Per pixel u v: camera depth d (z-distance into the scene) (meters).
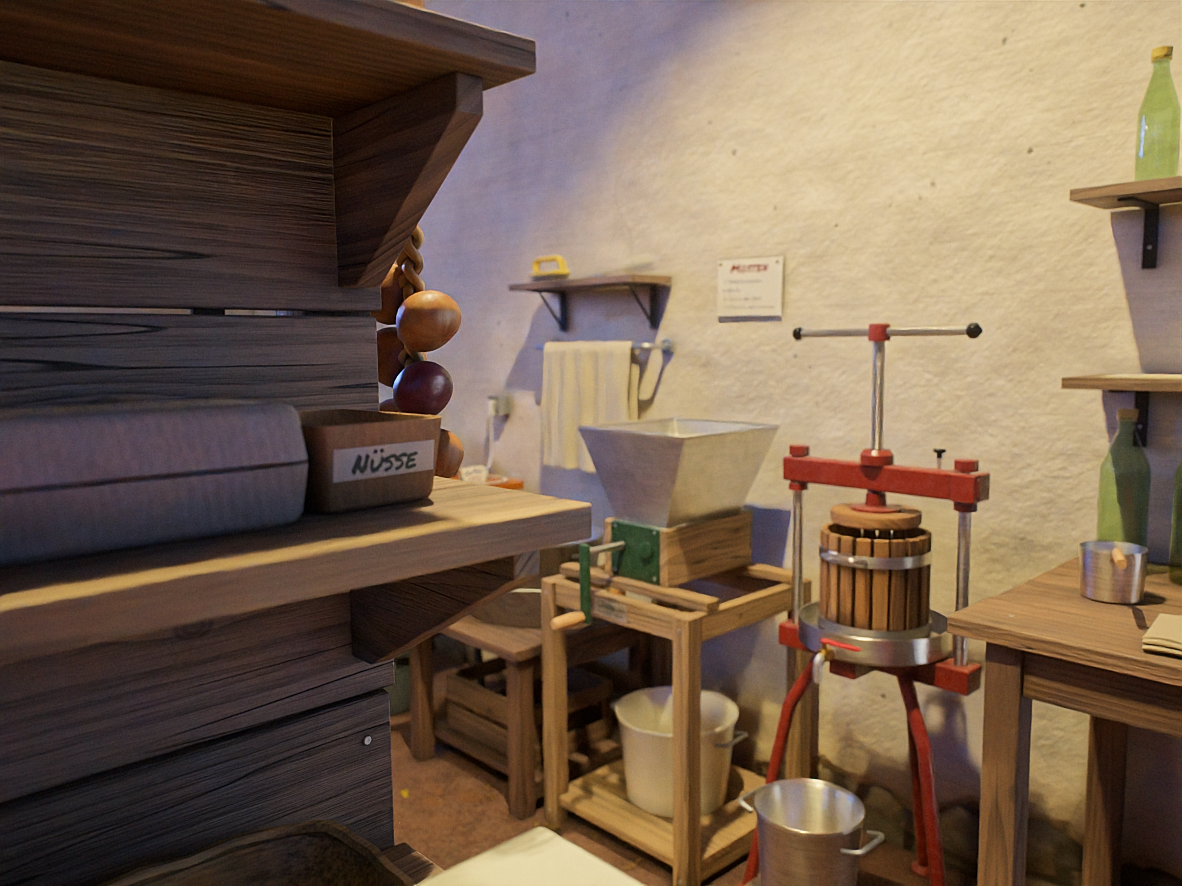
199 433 0.480
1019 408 1.936
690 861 2.014
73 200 0.594
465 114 0.597
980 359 1.989
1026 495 1.942
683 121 2.541
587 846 2.243
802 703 2.280
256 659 0.700
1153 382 1.576
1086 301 1.827
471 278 3.318
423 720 2.701
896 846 2.228
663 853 2.077
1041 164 1.867
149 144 0.623
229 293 0.667
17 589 0.392
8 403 0.577
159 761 0.658
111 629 0.395
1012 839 1.423
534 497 0.612
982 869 1.462
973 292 1.989
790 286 2.327
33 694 0.597
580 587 2.133
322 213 0.712
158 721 0.653
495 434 3.290
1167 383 1.560
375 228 0.675
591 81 2.796
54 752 0.608
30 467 0.429
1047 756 1.953
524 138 3.042
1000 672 1.415
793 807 1.862
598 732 2.627
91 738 0.623
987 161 1.945
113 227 0.611
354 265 0.702
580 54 2.823
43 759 0.604
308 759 0.737
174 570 0.423
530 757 2.372
